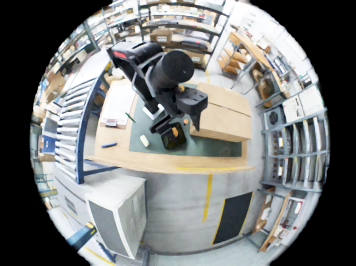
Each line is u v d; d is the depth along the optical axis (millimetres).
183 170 420
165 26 679
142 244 1016
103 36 593
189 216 1240
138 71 163
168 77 126
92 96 524
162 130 215
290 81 763
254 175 1458
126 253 278
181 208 1252
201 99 149
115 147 480
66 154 388
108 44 1632
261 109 1724
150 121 520
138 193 789
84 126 495
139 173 1268
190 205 1273
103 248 266
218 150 538
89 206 325
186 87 528
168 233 1143
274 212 1002
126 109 513
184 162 512
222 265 496
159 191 1262
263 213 1135
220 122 400
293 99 650
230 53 1294
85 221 308
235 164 542
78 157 427
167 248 1059
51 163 817
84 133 502
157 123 223
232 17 1413
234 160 545
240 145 561
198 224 1225
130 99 525
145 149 496
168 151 508
